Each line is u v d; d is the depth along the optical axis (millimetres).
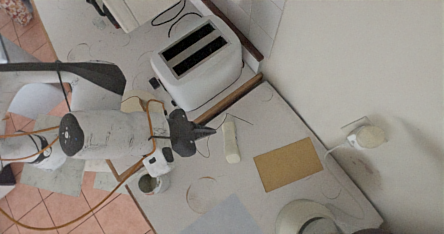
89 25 846
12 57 1245
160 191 603
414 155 383
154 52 581
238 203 655
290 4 431
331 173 664
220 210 651
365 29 320
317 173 672
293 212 559
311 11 395
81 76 371
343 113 510
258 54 670
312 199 652
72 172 887
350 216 629
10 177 1498
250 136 709
